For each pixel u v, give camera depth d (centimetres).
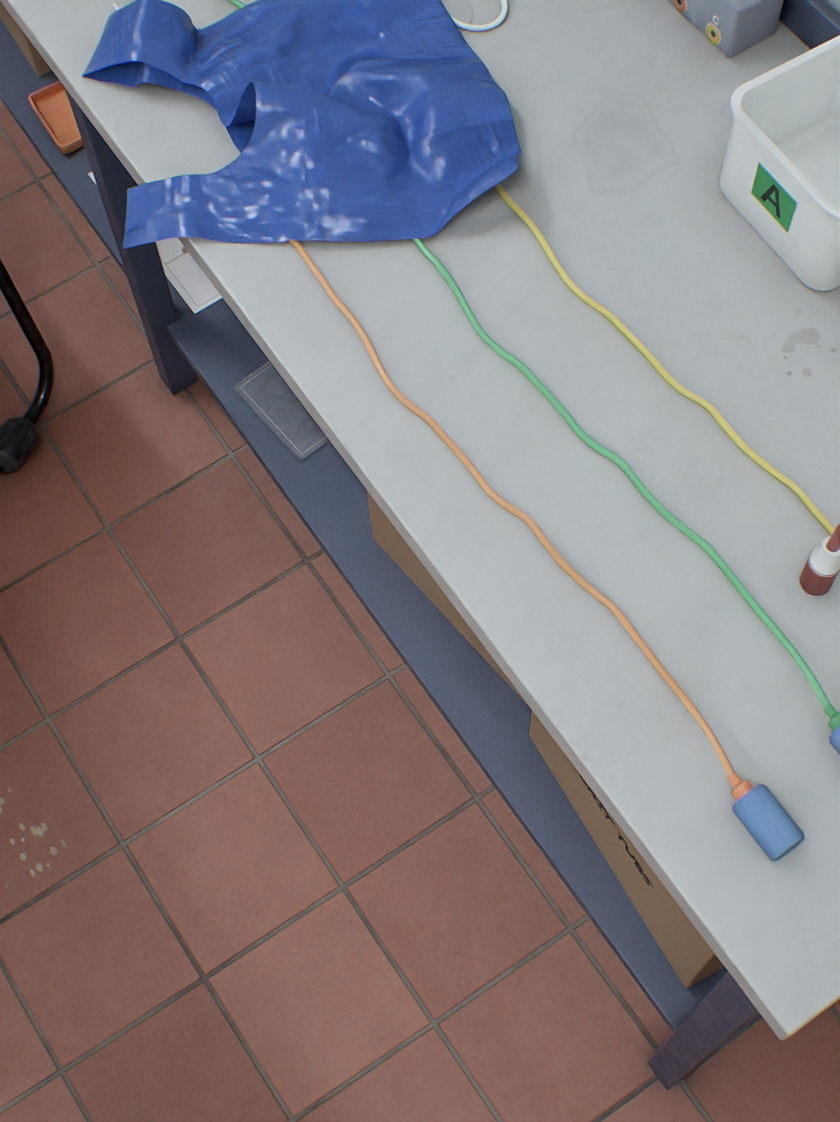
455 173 133.6
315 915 185.7
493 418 123.3
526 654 114.3
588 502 119.8
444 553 118.2
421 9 142.0
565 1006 180.2
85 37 142.8
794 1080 175.7
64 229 232.4
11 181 236.8
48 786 193.6
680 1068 161.5
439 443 122.4
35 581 206.3
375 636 201.7
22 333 224.1
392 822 190.6
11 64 226.5
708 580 116.6
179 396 218.6
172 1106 176.1
